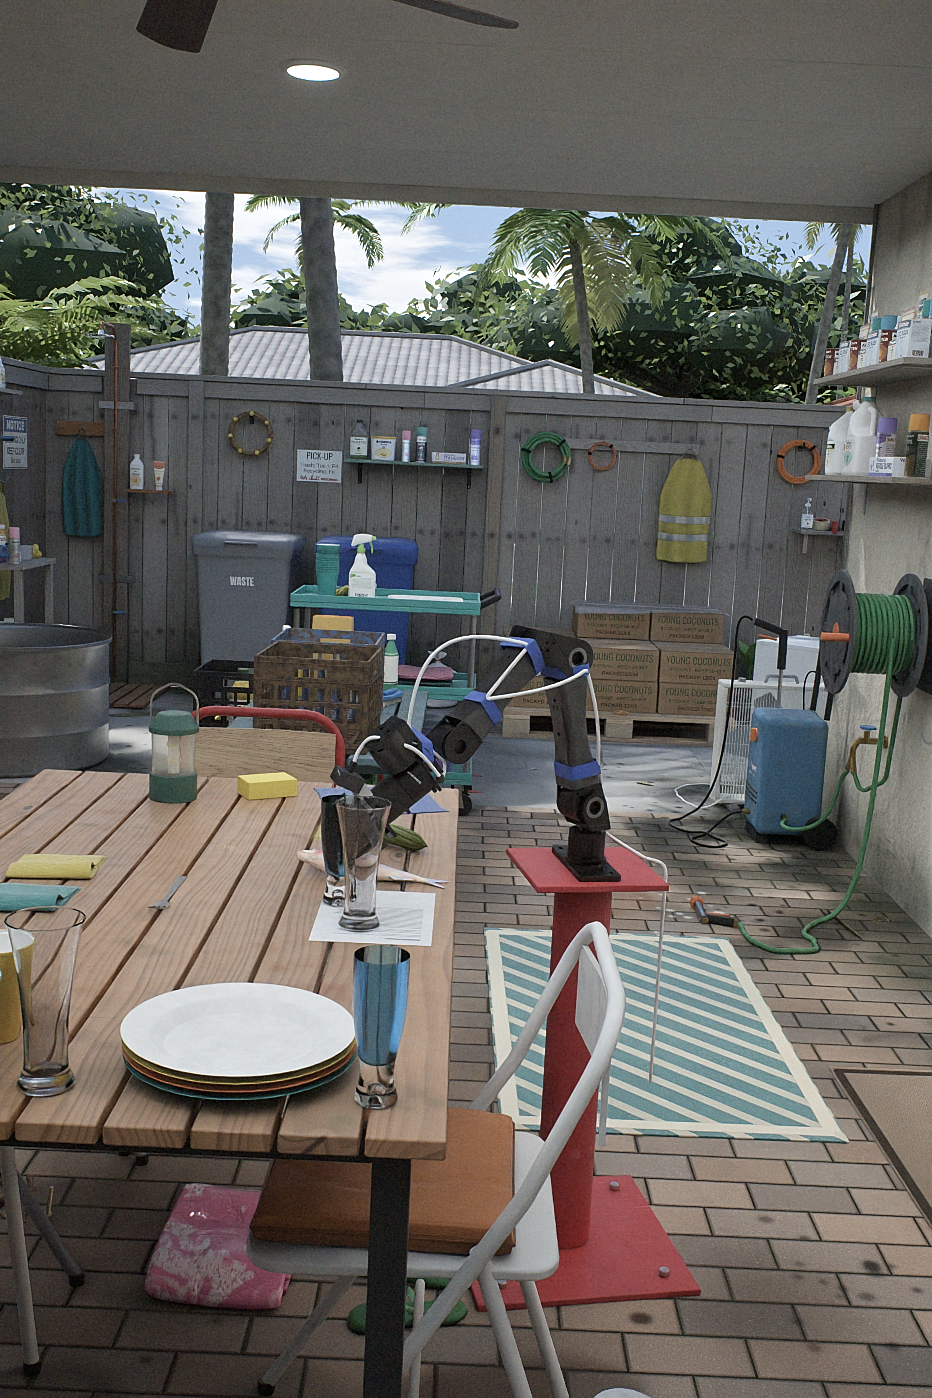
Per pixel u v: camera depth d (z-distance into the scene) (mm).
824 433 8060
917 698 4584
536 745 7080
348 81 3931
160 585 8228
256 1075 1371
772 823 5326
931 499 4540
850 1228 2625
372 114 4291
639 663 7304
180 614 8257
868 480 4503
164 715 2584
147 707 7609
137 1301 2293
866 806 5094
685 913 4472
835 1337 2287
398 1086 1463
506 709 7255
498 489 8082
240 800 2643
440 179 5218
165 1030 1501
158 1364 2138
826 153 4512
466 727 2209
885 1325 2327
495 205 5369
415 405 8024
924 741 4269
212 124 4522
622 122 4241
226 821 2487
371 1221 1418
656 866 4993
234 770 3095
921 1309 2377
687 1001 3707
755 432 8062
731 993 3780
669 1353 2225
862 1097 3177
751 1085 3212
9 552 6610
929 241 4685
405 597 5646
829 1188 2770
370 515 8152
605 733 7265
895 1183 2803
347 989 1724
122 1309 2270
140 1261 2407
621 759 6835
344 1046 1453
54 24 3537
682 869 4971
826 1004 3748
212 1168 2732
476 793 5976
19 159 5225
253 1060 1448
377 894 2106
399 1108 1413
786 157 4595
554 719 2342
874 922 4459
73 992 1673
